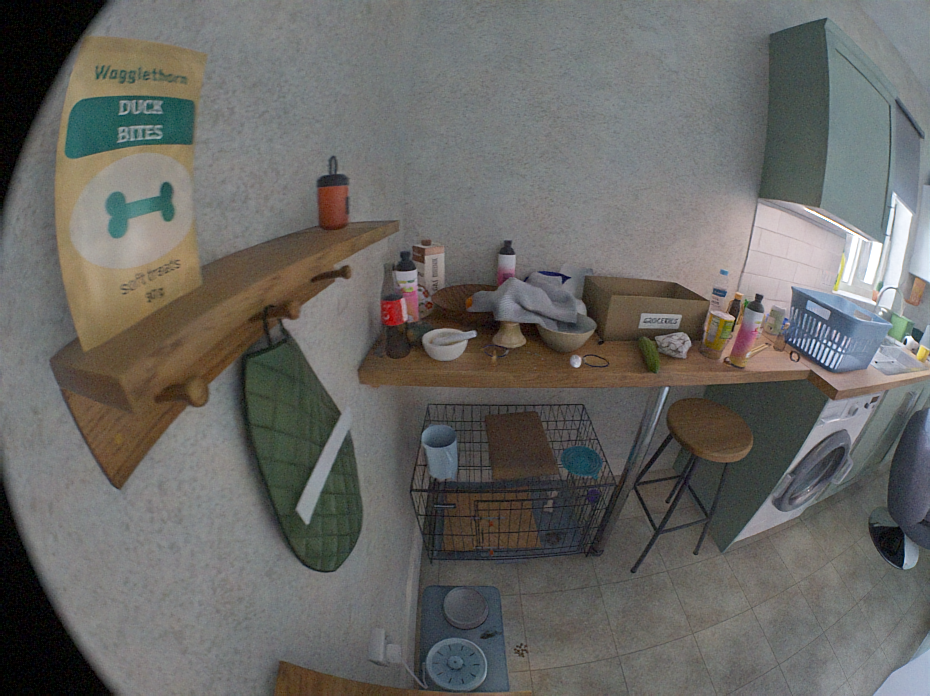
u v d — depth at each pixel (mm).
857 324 704
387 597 654
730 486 1161
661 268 1120
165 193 92
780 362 846
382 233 384
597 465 981
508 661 741
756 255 1127
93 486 57
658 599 959
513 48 730
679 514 1345
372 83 497
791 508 1030
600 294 870
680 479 1282
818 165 701
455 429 1330
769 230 1082
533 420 1151
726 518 1145
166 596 87
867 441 1012
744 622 800
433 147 850
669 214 1031
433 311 956
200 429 193
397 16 487
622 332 862
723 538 1134
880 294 1217
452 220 962
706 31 708
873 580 734
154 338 78
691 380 753
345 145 461
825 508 1251
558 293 850
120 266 69
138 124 53
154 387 71
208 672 78
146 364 67
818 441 893
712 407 1047
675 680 643
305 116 312
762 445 1016
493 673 693
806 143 724
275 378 276
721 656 691
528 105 825
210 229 197
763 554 1080
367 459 673
